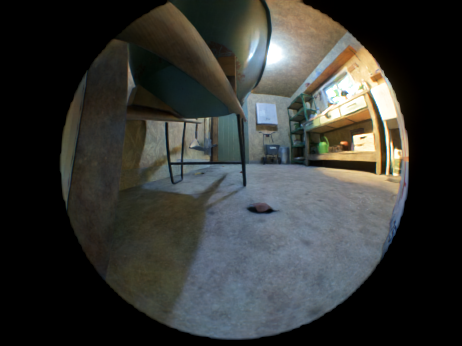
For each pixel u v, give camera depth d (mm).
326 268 52
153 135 581
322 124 1301
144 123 477
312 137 2259
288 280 60
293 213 227
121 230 100
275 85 2533
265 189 466
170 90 259
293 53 1167
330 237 106
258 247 132
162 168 701
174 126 845
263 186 521
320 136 1915
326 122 1173
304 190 399
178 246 122
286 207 267
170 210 244
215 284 65
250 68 250
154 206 248
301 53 1084
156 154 629
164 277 56
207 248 130
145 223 157
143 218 173
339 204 206
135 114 191
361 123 735
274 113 2911
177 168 932
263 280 69
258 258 109
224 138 3005
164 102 323
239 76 246
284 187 478
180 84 242
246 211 265
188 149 1175
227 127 2991
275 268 85
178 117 493
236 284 67
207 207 287
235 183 606
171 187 478
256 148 3214
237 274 83
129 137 373
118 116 60
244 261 105
